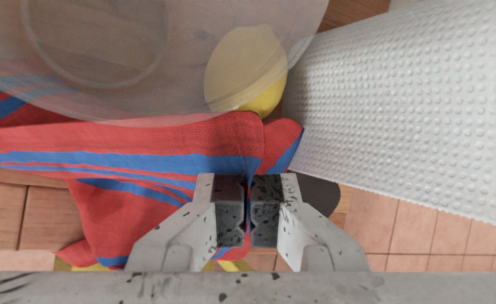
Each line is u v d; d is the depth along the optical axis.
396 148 0.179
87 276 0.060
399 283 0.060
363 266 0.072
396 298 0.056
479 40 0.137
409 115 0.172
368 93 0.194
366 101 0.196
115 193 0.204
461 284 0.059
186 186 0.127
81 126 0.115
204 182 0.101
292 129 0.231
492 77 0.135
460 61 0.145
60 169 0.151
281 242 0.098
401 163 0.175
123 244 0.212
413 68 0.165
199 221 0.087
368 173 0.191
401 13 0.182
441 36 0.152
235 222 0.097
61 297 0.056
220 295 0.056
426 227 1.826
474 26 0.140
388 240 1.696
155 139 0.112
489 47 0.134
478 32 0.138
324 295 0.057
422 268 1.850
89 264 0.216
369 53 0.189
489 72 0.136
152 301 0.055
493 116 0.138
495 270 2.214
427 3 0.171
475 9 0.142
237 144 0.103
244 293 0.057
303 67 0.243
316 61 0.230
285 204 0.092
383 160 0.184
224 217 0.096
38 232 0.201
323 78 0.225
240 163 0.107
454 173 0.152
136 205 0.205
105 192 0.202
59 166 0.146
